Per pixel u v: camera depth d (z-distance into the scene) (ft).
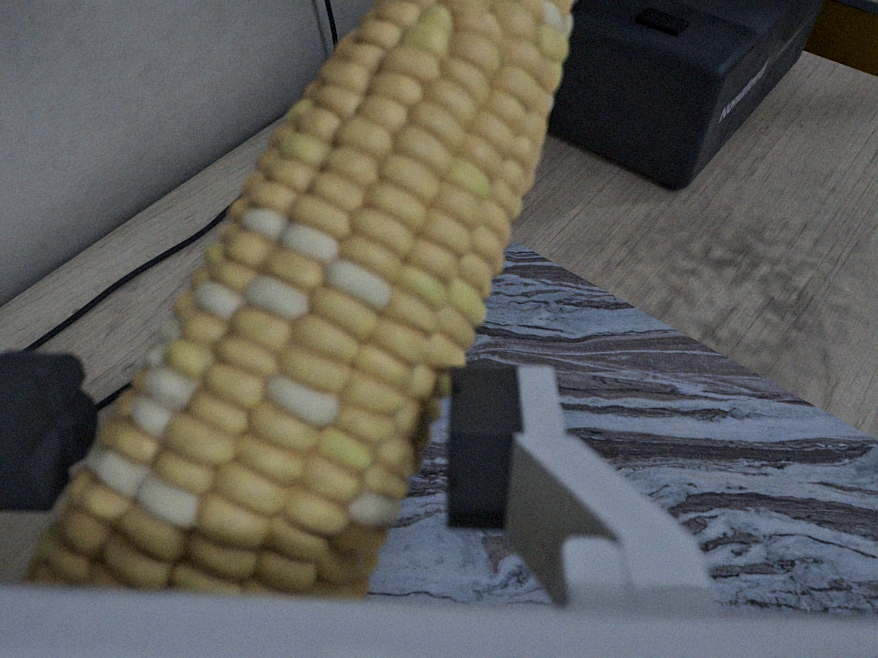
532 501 0.277
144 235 1.362
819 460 1.030
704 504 0.995
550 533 0.270
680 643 0.170
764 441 1.051
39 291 1.282
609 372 1.134
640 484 1.016
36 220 1.272
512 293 1.241
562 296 1.233
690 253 1.290
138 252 1.335
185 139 1.444
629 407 1.094
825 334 1.171
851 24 3.483
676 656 0.166
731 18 1.260
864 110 1.532
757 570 0.936
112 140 1.312
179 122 1.410
